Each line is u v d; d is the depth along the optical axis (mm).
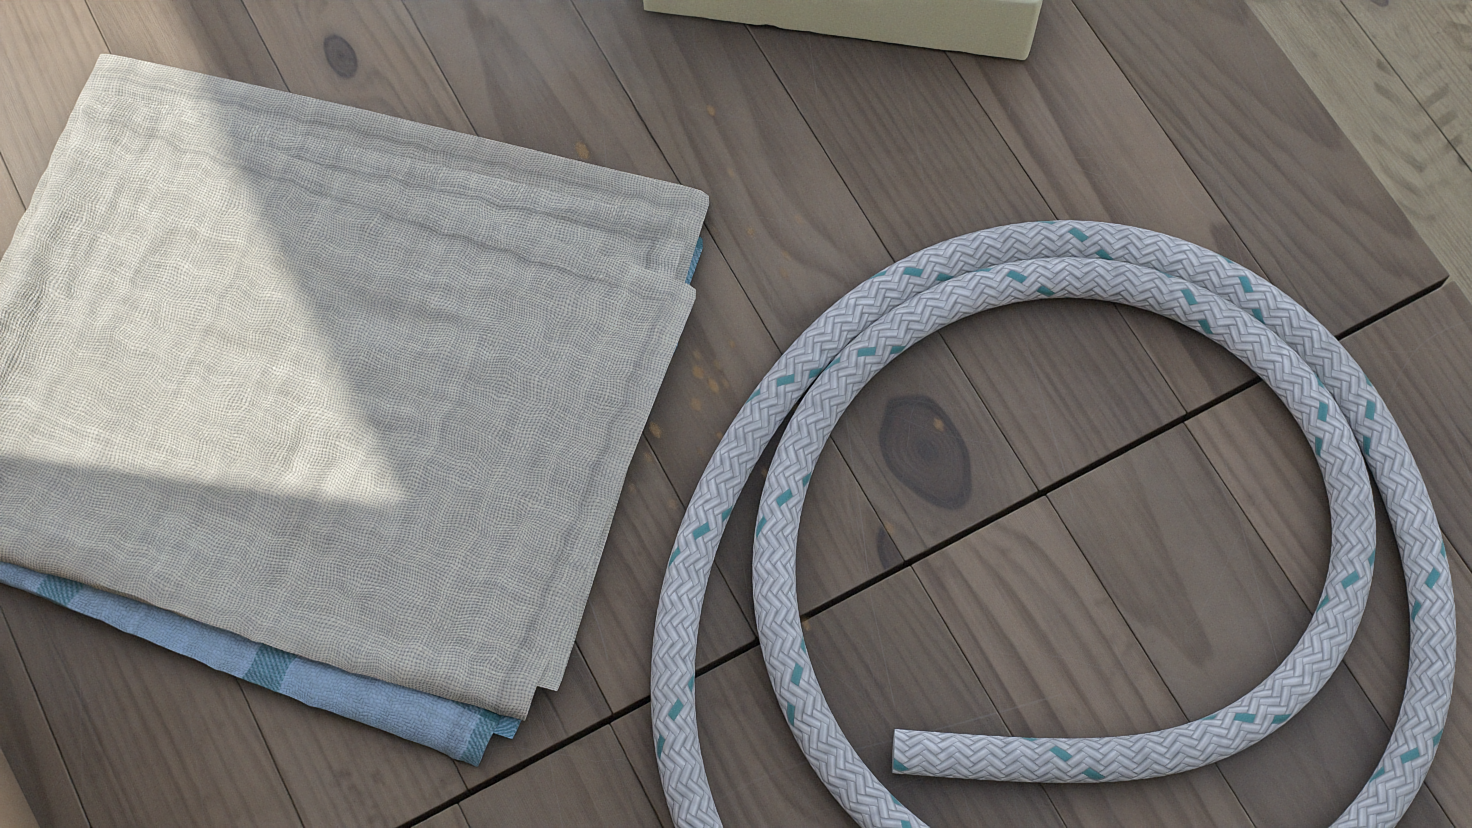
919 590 539
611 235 572
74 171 577
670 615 524
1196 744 510
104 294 564
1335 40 1642
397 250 568
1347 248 576
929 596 538
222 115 589
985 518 546
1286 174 585
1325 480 542
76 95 600
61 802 519
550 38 606
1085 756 509
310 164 579
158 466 544
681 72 601
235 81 595
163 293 563
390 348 556
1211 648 532
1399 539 535
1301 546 542
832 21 595
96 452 545
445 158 584
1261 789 517
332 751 524
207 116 587
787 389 548
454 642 523
